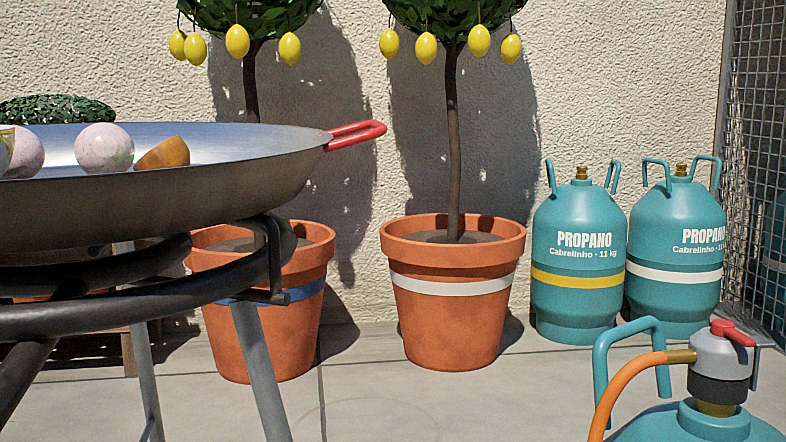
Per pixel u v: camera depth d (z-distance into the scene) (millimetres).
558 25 2286
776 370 2005
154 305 485
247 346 571
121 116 2165
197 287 508
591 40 2311
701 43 2363
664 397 808
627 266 2328
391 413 1770
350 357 2120
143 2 2104
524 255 2441
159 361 2102
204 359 2114
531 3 2259
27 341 453
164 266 604
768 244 2290
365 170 2302
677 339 2241
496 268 1918
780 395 1851
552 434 1662
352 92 2243
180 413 1779
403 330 2067
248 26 1743
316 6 1838
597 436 680
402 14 1848
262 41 1881
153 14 2115
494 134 2335
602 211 2115
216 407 1809
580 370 2016
